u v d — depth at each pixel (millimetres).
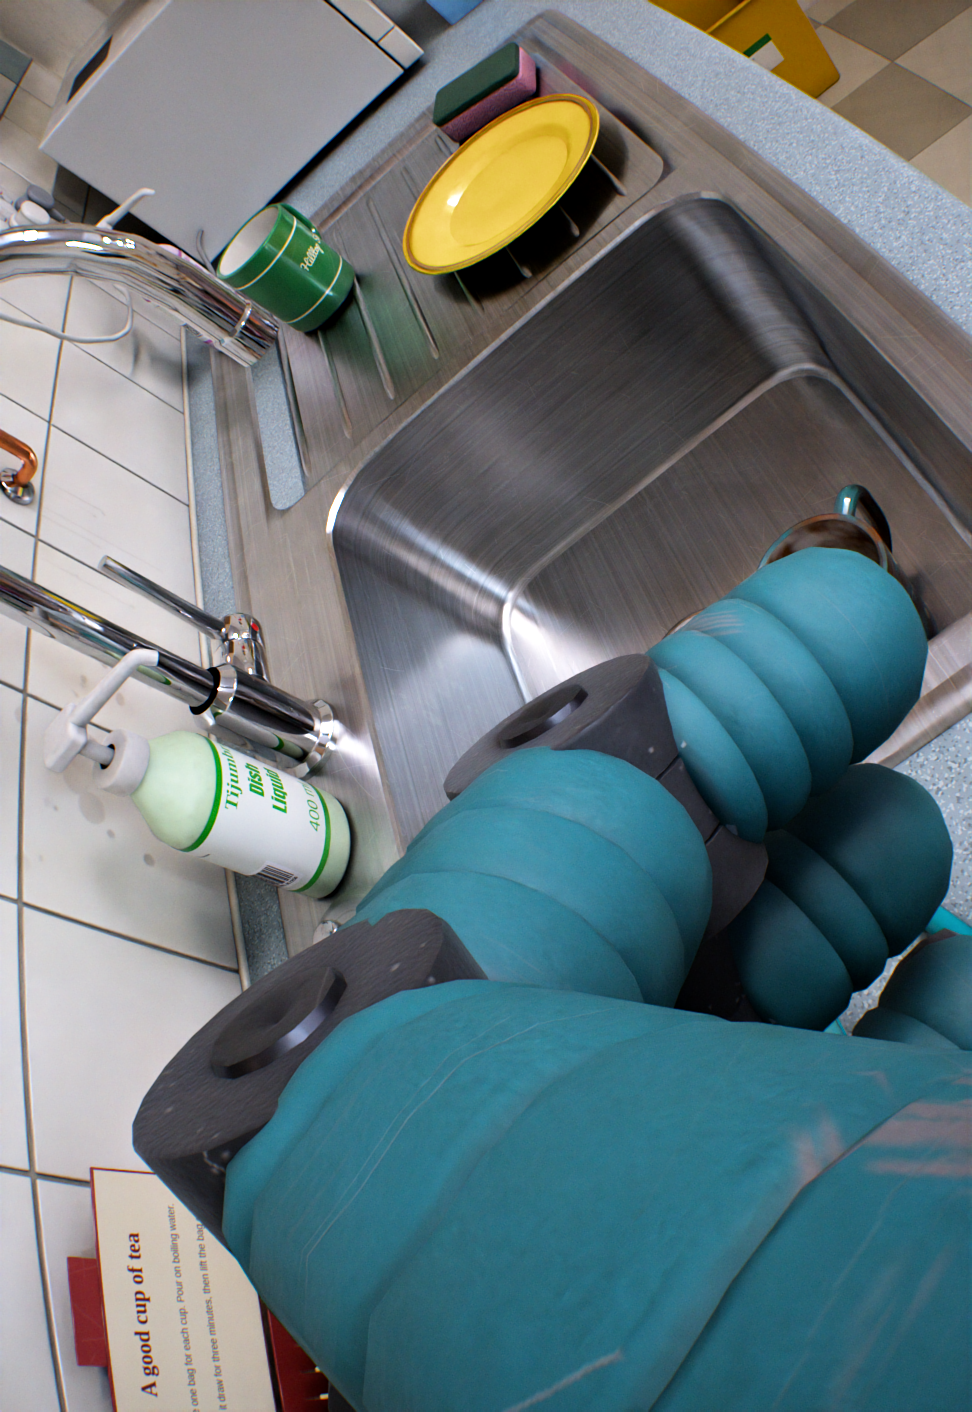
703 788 59
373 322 854
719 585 738
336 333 889
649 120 711
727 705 59
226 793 549
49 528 744
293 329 950
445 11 1029
